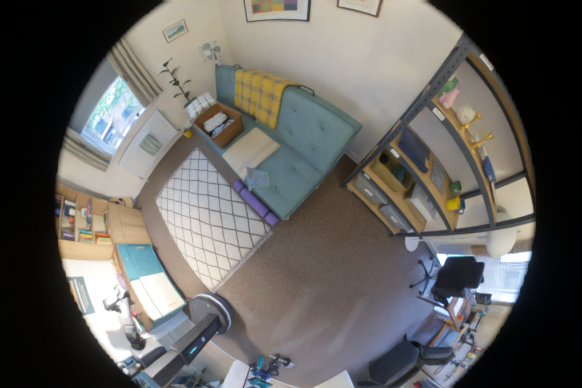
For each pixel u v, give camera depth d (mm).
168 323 729
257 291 1243
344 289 1264
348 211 1441
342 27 350
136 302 436
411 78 402
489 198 187
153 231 1309
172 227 1337
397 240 1380
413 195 858
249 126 1157
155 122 997
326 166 992
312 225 1404
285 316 1186
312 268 1313
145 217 1342
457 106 263
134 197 1339
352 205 1456
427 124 562
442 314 845
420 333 995
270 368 865
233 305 1189
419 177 598
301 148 1033
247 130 1148
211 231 1354
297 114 842
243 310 1182
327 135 808
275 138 1123
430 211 775
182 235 1325
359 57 525
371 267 1315
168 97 963
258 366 810
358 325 1150
